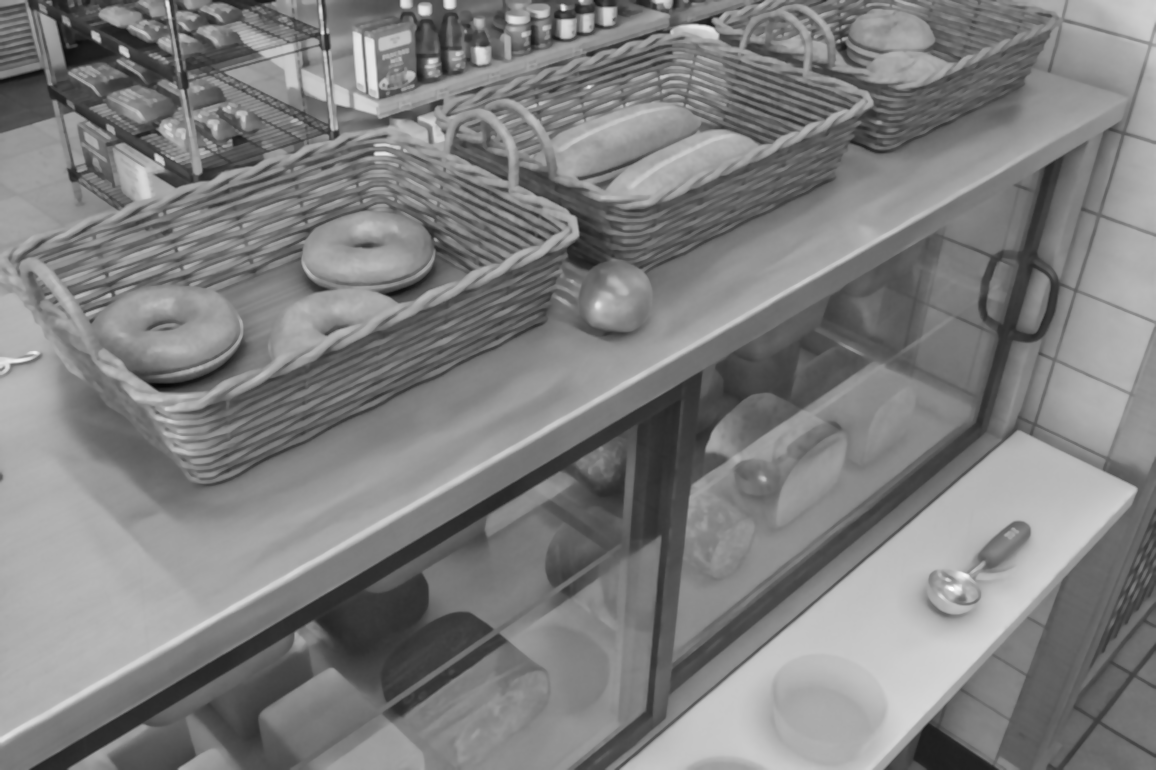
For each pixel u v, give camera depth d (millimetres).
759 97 1152
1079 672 1824
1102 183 1415
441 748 1141
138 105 3252
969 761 1974
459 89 3399
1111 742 2107
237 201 906
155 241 866
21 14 4478
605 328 867
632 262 933
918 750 2054
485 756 1165
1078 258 1476
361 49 3193
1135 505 1556
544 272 842
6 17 4444
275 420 727
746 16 1274
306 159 939
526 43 3539
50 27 4571
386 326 739
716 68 1181
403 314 744
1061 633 1730
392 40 3177
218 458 709
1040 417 1610
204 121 3162
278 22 3267
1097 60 1359
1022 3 1320
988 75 1236
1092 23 1346
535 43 3593
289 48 3398
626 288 854
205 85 3383
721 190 960
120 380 679
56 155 4049
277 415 721
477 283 783
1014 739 1882
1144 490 1552
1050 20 1270
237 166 3455
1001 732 1899
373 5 3524
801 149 1020
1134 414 1505
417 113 3831
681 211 930
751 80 1155
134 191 3454
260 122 3214
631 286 855
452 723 1122
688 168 1002
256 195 915
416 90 3299
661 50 1192
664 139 1090
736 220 1020
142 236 857
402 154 968
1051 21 1266
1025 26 1323
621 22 3839
